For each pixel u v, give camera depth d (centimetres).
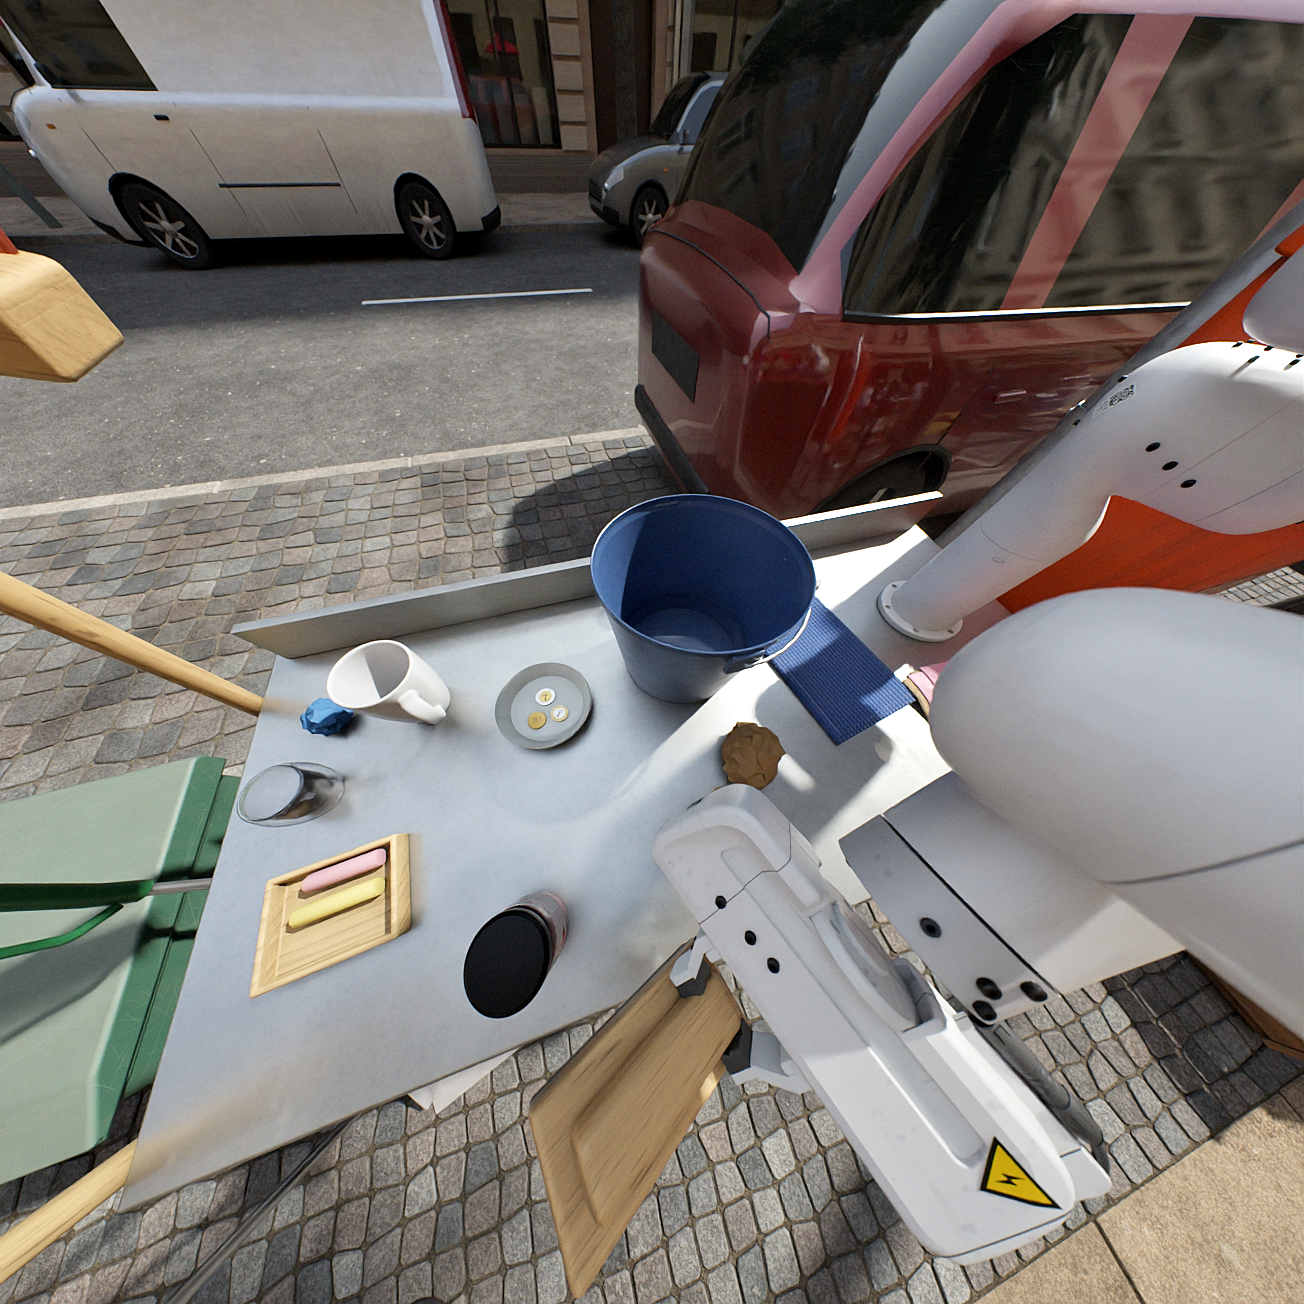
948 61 64.5
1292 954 5.4
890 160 71.6
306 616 38.8
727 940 16.5
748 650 23.8
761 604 36.6
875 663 44.6
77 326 14.4
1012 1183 11.6
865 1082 13.7
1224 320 36.0
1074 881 10.3
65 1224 20.4
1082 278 90.3
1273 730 5.5
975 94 65.0
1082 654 7.3
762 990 15.6
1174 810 6.2
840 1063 14.1
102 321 15.4
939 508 156.5
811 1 88.1
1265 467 22.1
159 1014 49.3
